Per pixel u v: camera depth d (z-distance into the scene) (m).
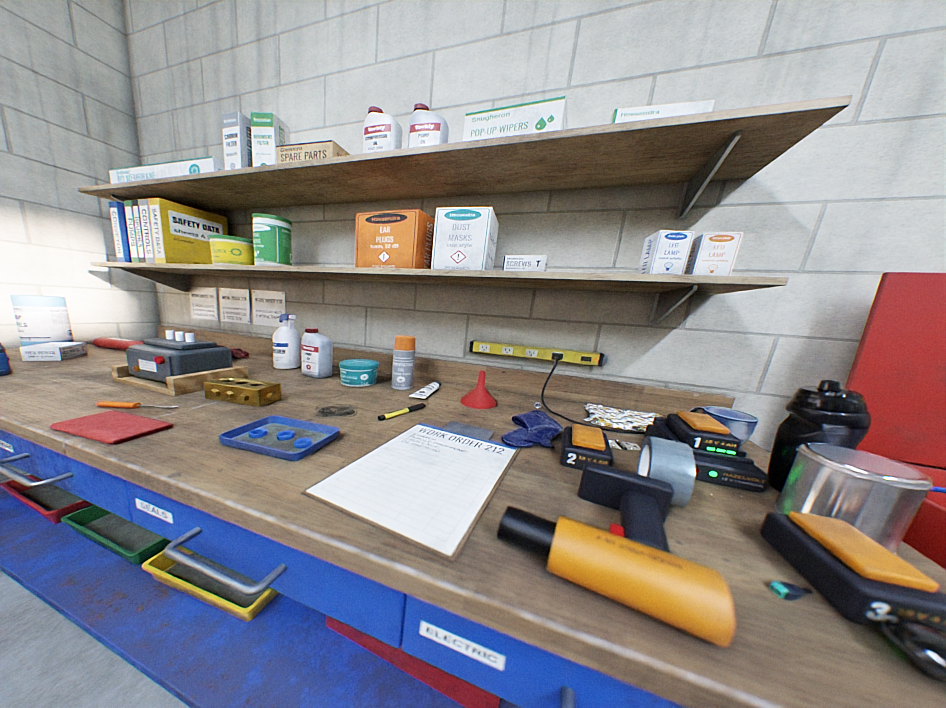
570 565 0.267
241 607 0.677
